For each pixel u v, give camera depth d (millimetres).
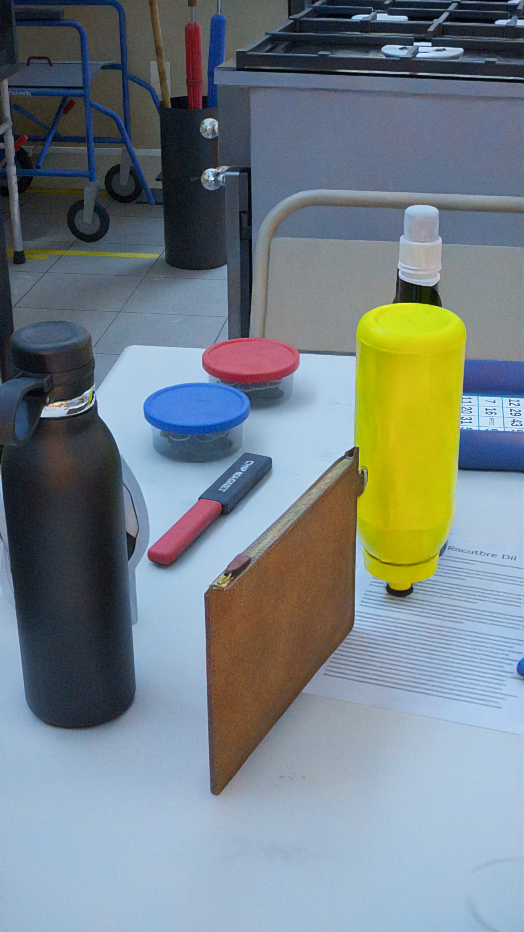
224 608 739
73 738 842
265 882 728
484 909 708
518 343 1716
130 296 3781
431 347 867
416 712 863
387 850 750
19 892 722
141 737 842
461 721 854
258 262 1759
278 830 765
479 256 1724
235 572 747
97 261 4069
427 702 872
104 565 804
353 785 800
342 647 929
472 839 757
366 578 1011
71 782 804
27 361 748
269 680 802
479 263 1724
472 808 780
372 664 911
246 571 754
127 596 836
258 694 794
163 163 3894
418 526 926
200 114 3775
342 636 933
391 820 772
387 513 924
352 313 1746
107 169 4783
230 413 1189
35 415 741
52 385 751
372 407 897
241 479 1131
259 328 1758
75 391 760
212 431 1169
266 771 812
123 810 781
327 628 875
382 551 943
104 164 4776
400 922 701
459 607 974
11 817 776
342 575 883
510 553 1042
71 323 777
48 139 4254
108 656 832
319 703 873
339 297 1749
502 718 856
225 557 1041
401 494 914
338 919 703
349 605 922
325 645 890
